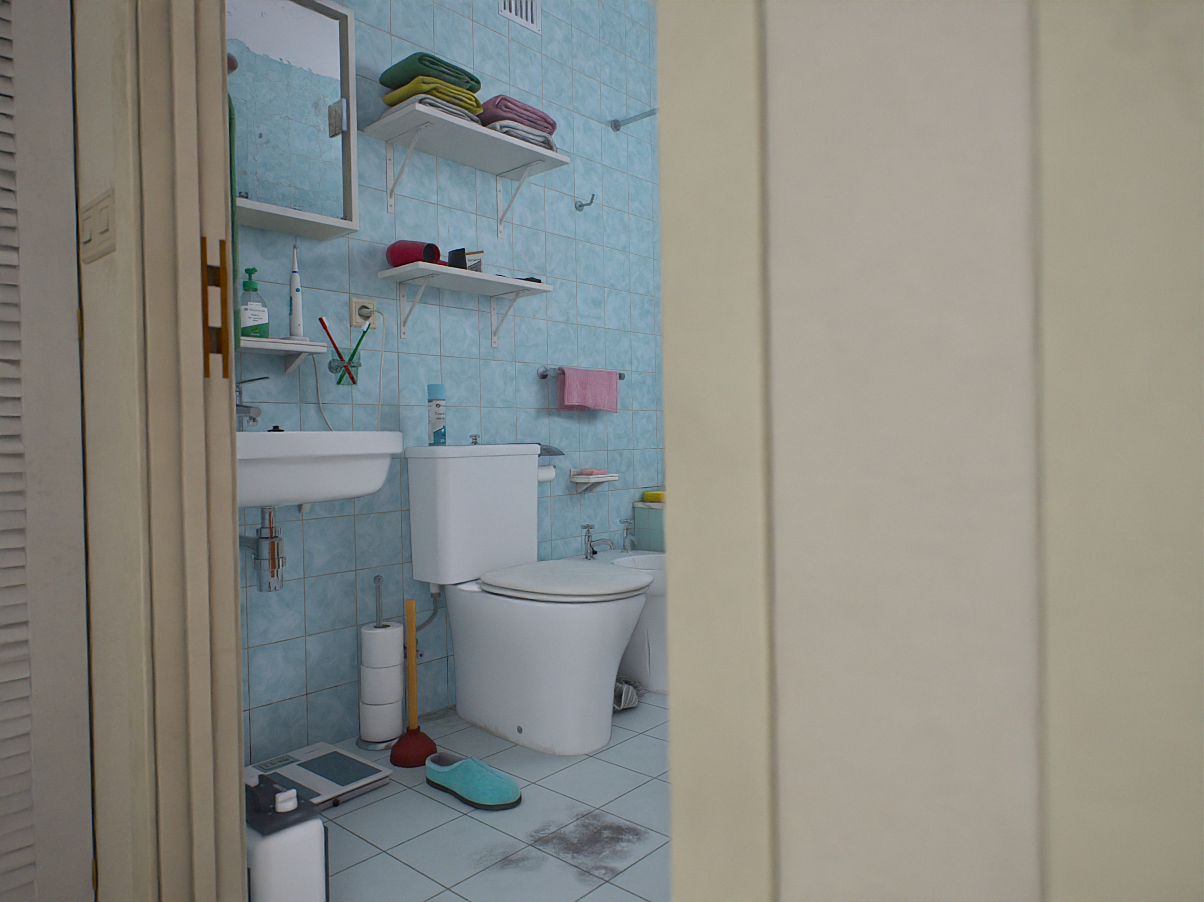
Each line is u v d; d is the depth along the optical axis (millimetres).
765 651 410
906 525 371
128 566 1030
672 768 450
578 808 1719
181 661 1027
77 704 1156
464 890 1414
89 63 1125
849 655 391
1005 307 341
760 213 408
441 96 2136
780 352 413
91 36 1117
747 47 408
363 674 2088
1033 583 336
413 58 2074
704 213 428
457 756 1876
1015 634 341
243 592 1941
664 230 446
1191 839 292
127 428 1021
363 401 2190
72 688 1151
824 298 396
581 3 2855
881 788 382
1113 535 306
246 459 1532
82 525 1162
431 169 2364
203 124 1051
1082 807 315
